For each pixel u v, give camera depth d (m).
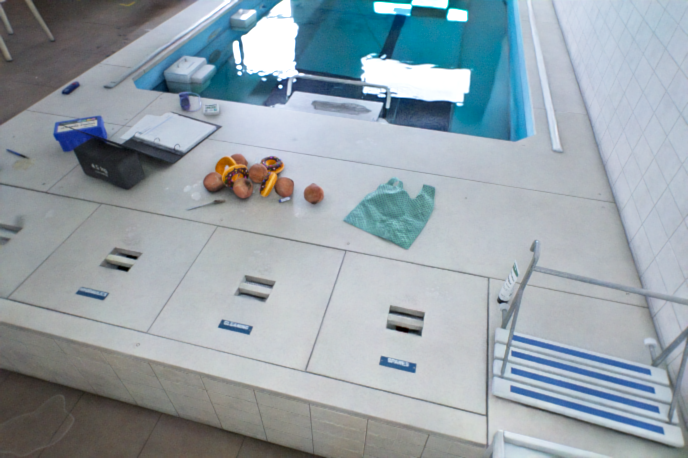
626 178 1.598
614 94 1.851
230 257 1.415
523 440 0.853
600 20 2.203
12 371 1.564
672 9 1.485
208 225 1.522
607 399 1.050
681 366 1.013
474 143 1.925
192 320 1.239
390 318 1.254
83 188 1.656
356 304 1.288
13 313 1.245
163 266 1.383
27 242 1.450
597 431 1.031
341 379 1.117
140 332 1.207
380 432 1.141
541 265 1.409
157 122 1.980
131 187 1.659
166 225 1.519
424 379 1.121
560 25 3.016
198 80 2.593
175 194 1.639
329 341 1.197
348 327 1.230
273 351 1.172
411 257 1.426
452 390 1.101
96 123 1.828
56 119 2.017
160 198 1.621
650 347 1.159
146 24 4.083
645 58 1.624
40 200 1.605
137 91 2.228
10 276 1.344
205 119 2.038
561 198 1.658
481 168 1.790
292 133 1.961
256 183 1.695
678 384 1.013
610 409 1.033
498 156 1.855
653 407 1.037
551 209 1.610
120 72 2.384
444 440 1.080
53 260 1.394
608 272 1.392
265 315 1.255
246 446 1.391
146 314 1.251
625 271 1.396
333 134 1.961
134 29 3.985
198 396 1.284
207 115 2.064
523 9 3.264
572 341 1.207
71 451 1.372
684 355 1.011
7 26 3.779
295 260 1.410
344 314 1.262
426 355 1.171
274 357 1.159
